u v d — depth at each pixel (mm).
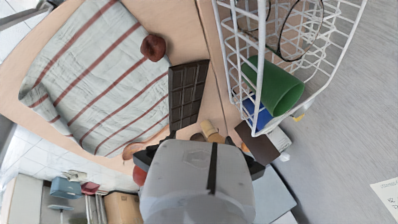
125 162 365
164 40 177
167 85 246
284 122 619
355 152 283
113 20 141
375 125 206
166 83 242
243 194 97
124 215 1925
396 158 165
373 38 150
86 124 226
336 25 208
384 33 127
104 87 197
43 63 129
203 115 354
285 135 603
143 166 158
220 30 185
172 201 82
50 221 1025
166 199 82
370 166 239
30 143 864
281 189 834
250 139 430
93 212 1699
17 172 964
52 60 133
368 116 219
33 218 875
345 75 245
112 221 1803
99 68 174
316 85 350
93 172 1555
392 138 170
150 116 282
